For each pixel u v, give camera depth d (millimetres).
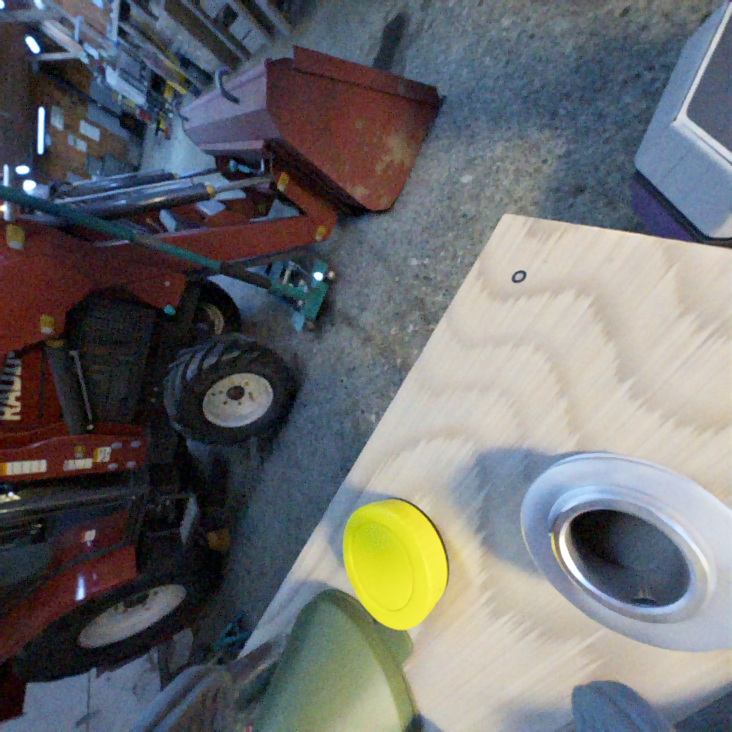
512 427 141
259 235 1148
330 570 227
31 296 865
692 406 100
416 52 1143
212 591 2061
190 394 1172
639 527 107
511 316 145
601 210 680
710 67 410
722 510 82
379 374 1147
